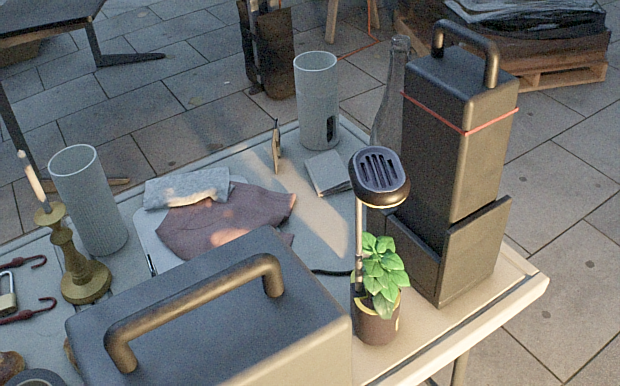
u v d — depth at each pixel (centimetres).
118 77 290.1
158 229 88.7
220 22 337.3
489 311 75.2
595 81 260.8
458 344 71.6
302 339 51.9
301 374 53.8
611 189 199.1
